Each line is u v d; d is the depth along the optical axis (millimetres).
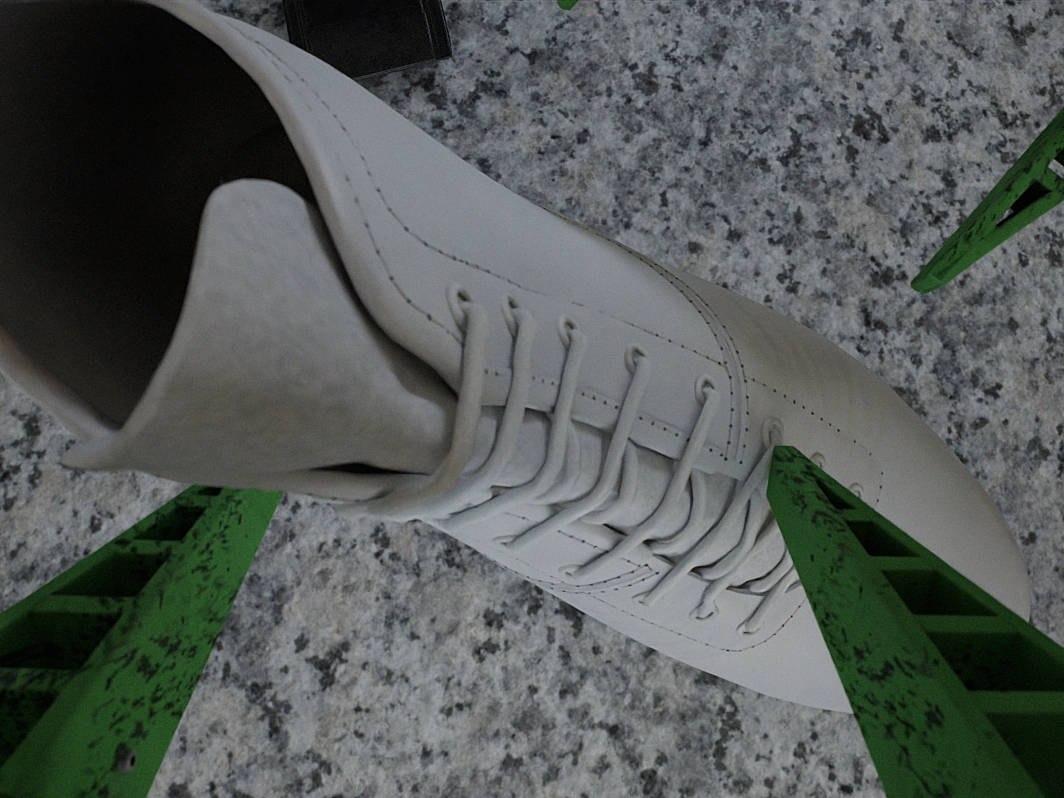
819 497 139
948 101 519
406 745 415
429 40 500
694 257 485
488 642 428
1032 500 460
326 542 437
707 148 503
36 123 154
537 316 127
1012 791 79
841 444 181
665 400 149
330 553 435
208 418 69
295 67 118
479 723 419
